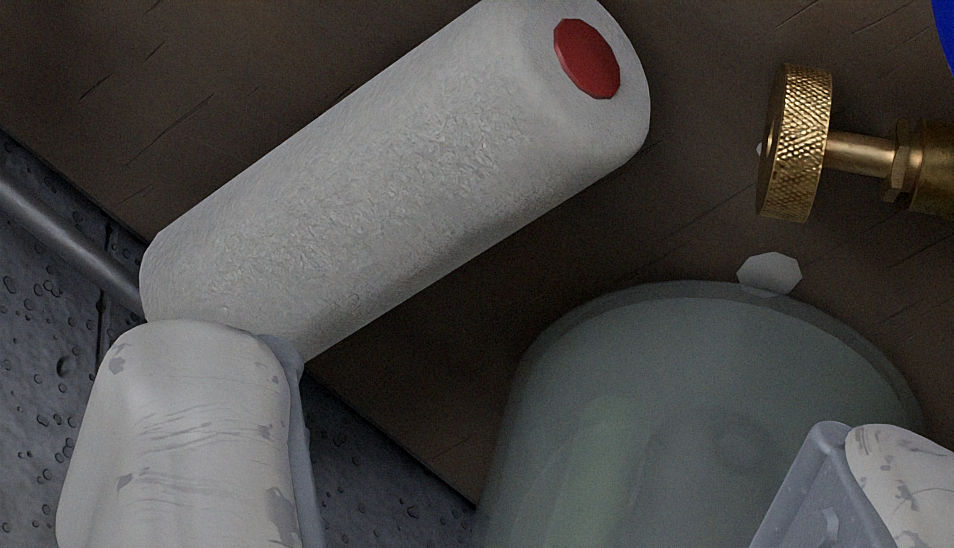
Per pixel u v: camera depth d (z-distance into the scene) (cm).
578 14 38.7
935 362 43.8
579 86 37.7
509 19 37.4
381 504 48.8
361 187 39.2
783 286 43.2
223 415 14.2
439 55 38.2
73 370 44.5
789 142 37.9
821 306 43.4
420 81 38.4
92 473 14.4
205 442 14.0
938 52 38.8
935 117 39.8
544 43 37.6
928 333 43.3
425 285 41.1
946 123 38.8
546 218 43.3
